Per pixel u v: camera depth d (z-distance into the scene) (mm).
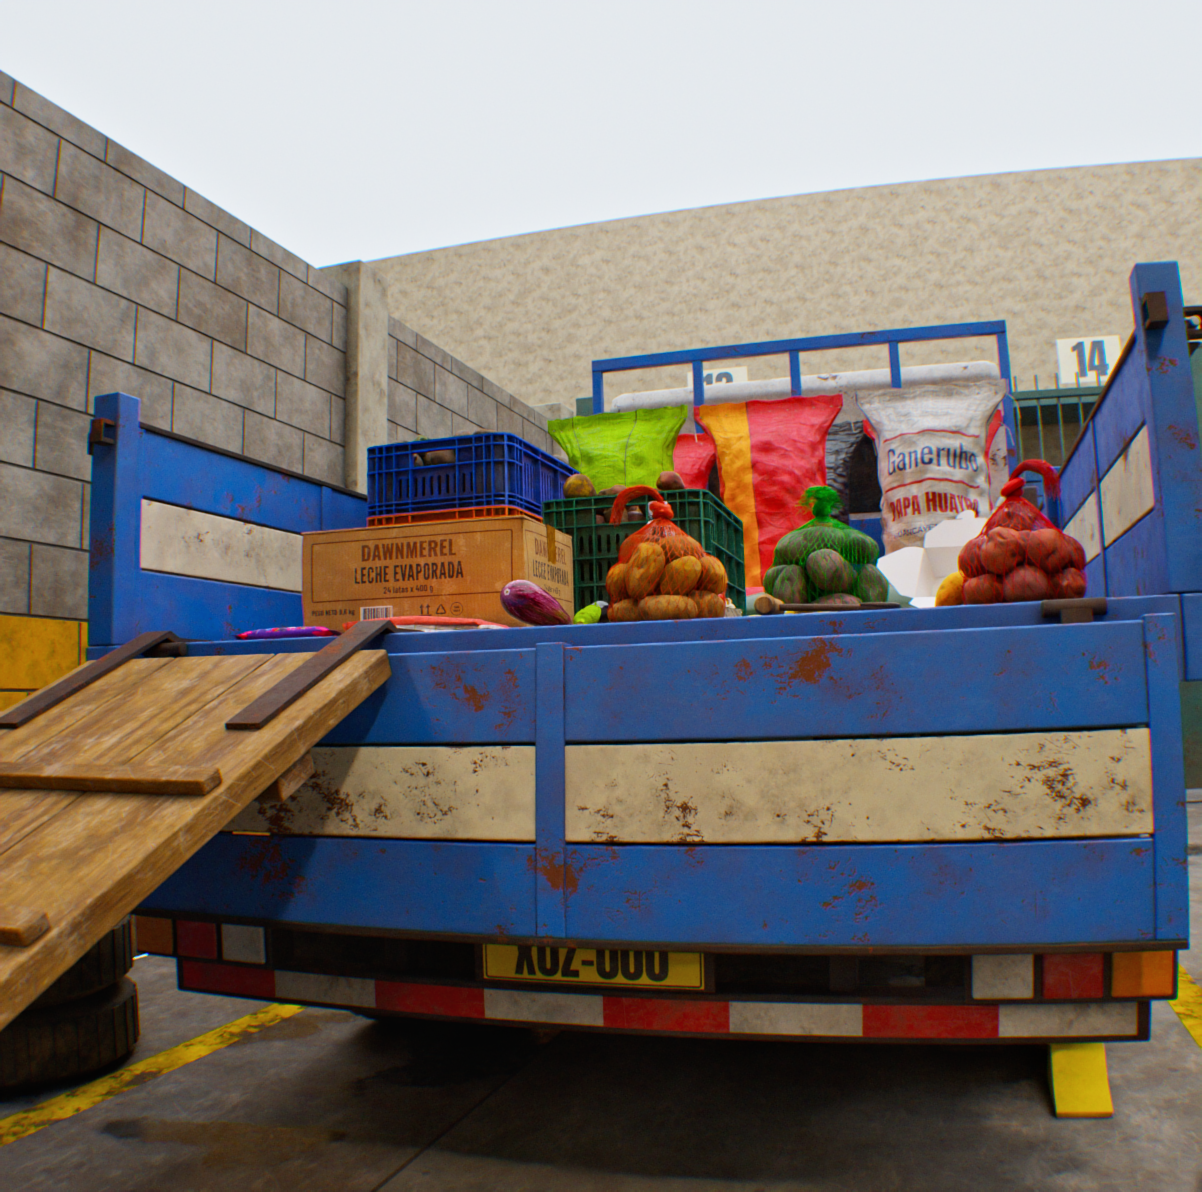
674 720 1396
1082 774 1236
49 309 2916
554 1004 1615
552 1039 2375
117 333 3196
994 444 4233
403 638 1590
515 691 1466
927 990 1485
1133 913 1194
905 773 1300
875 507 4356
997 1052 2103
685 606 1572
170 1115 1869
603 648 1438
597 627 1504
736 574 2631
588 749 1425
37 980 852
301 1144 1761
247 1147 1739
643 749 1403
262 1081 2078
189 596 2008
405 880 1475
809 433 3631
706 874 1355
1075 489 2324
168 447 1965
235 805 1145
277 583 2295
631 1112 1912
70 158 2985
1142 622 1239
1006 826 1255
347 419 4531
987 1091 1892
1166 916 1178
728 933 1336
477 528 1958
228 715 1331
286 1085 2059
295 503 2376
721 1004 1540
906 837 1289
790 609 1503
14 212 2778
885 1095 1921
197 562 2036
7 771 1198
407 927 1465
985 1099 1853
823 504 1882
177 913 1573
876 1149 1678
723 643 1391
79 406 3033
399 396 5013
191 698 1411
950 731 1292
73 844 1037
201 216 3608
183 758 1217
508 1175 1645
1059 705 1256
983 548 1492
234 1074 2114
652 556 1595
